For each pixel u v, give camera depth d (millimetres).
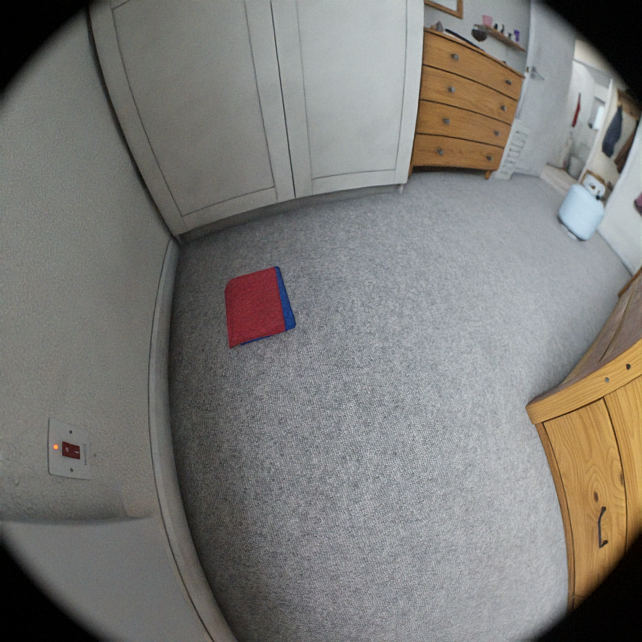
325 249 775
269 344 595
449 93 631
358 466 425
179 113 440
